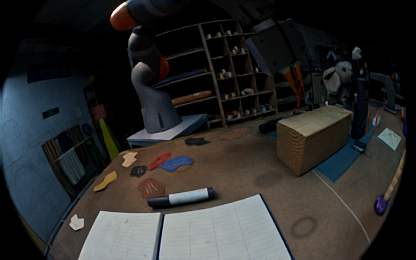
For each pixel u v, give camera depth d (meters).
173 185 0.279
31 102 0.698
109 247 0.111
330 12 1.246
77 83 2.001
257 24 0.179
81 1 0.522
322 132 0.167
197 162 0.349
